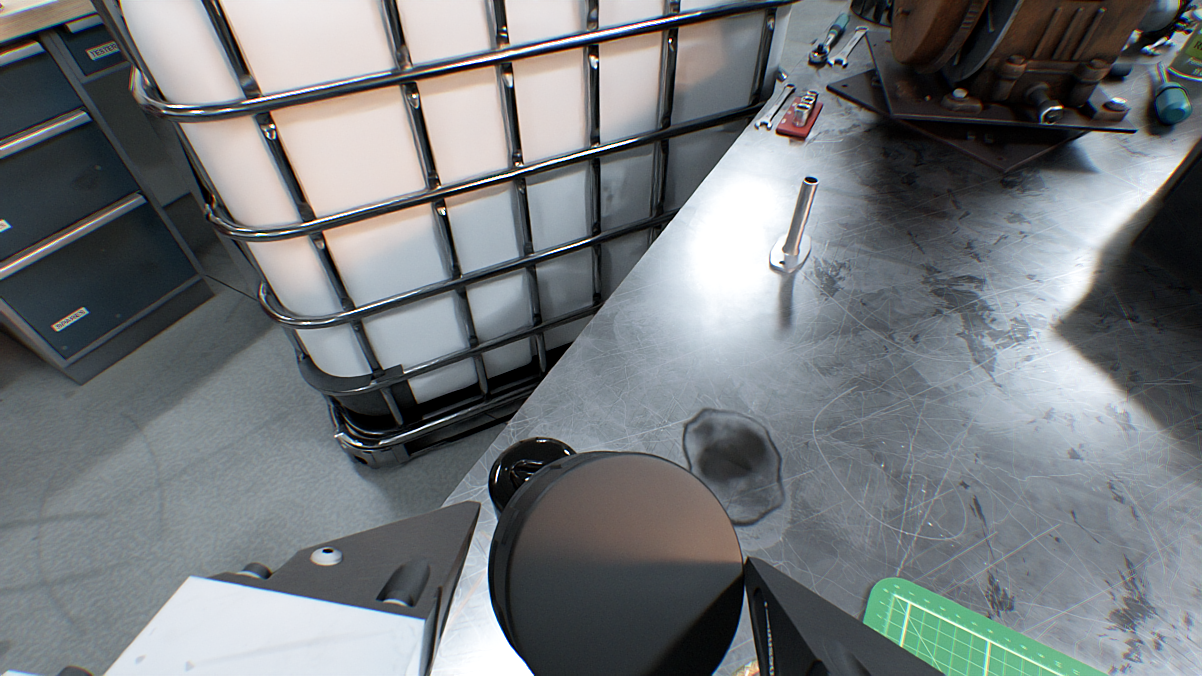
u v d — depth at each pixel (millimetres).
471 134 1035
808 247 671
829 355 567
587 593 157
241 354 1805
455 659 392
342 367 1279
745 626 402
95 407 1677
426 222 1113
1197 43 924
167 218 1742
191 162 977
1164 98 859
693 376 552
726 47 1144
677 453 496
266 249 1045
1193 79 945
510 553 154
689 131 1198
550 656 151
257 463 1541
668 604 162
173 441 1593
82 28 1395
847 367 556
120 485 1504
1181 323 586
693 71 1148
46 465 1549
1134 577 419
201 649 93
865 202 737
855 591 416
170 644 92
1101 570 423
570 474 162
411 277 1182
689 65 1135
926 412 519
